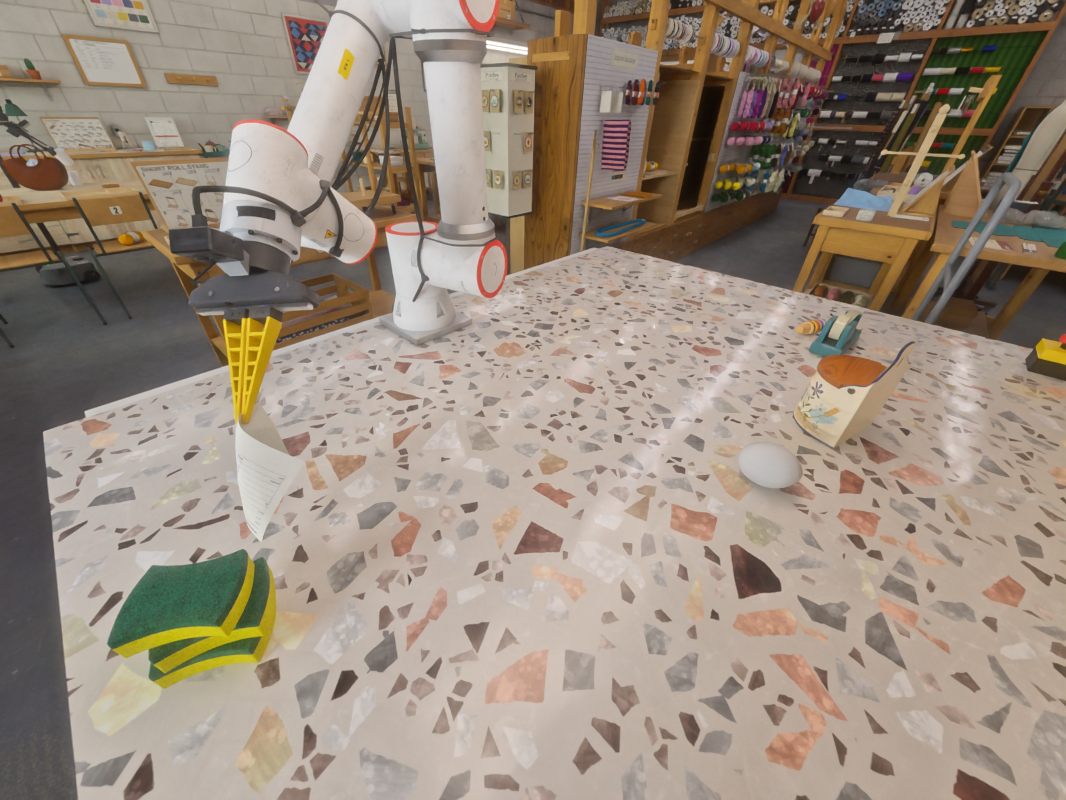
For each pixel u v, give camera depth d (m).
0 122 2.676
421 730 0.340
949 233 1.889
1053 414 0.729
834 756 0.331
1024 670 0.386
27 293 3.263
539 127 2.576
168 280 3.564
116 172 4.147
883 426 0.691
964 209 2.224
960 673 0.383
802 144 5.901
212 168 2.029
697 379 0.803
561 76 2.346
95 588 0.435
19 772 0.931
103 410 0.692
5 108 3.687
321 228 0.530
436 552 0.478
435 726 0.343
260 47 5.027
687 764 0.325
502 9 6.848
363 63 0.619
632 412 0.710
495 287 0.849
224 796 0.305
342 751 0.328
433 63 0.615
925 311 2.566
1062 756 0.334
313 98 0.589
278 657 0.383
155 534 0.491
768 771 0.323
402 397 0.734
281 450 0.485
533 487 0.563
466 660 0.384
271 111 5.244
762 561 0.476
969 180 2.170
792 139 5.926
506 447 0.630
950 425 0.696
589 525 0.513
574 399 0.739
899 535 0.509
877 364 0.654
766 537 0.503
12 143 3.956
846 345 0.874
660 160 3.716
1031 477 0.597
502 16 6.897
